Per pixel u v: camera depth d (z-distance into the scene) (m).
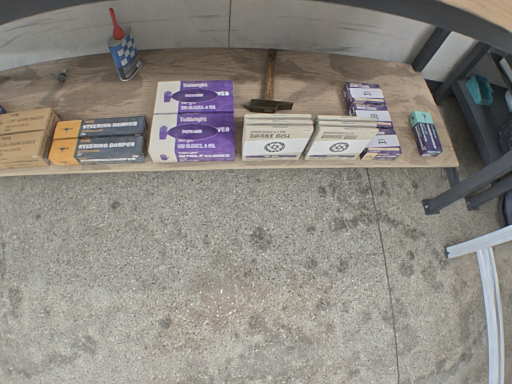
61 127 0.754
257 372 0.786
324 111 0.944
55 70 0.906
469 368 0.820
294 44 1.069
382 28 0.985
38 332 0.730
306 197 1.039
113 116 0.849
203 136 0.778
